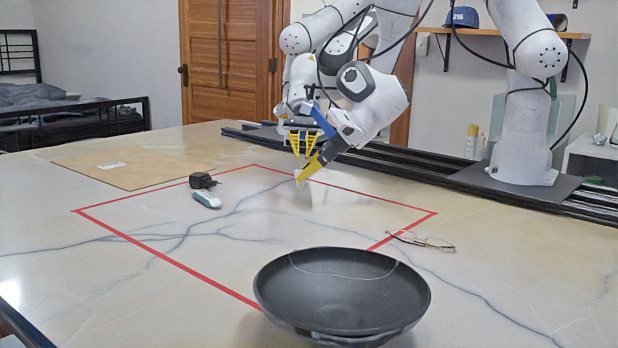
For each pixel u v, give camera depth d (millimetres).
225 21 3570
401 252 993
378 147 1782
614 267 954
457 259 970
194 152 1700
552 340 721
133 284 840
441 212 1216
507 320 769
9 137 2776
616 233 1118
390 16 1213
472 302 818
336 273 810
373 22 1394
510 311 794
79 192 1275
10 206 1166
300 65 1399
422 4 2760
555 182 1361
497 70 2590
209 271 893
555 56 1175
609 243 1063
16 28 5301
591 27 2292
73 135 3973
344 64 1305
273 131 1891
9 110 3775
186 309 773
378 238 1056
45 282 836
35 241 988
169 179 1391
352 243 1028
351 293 778
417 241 1028
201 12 3687
